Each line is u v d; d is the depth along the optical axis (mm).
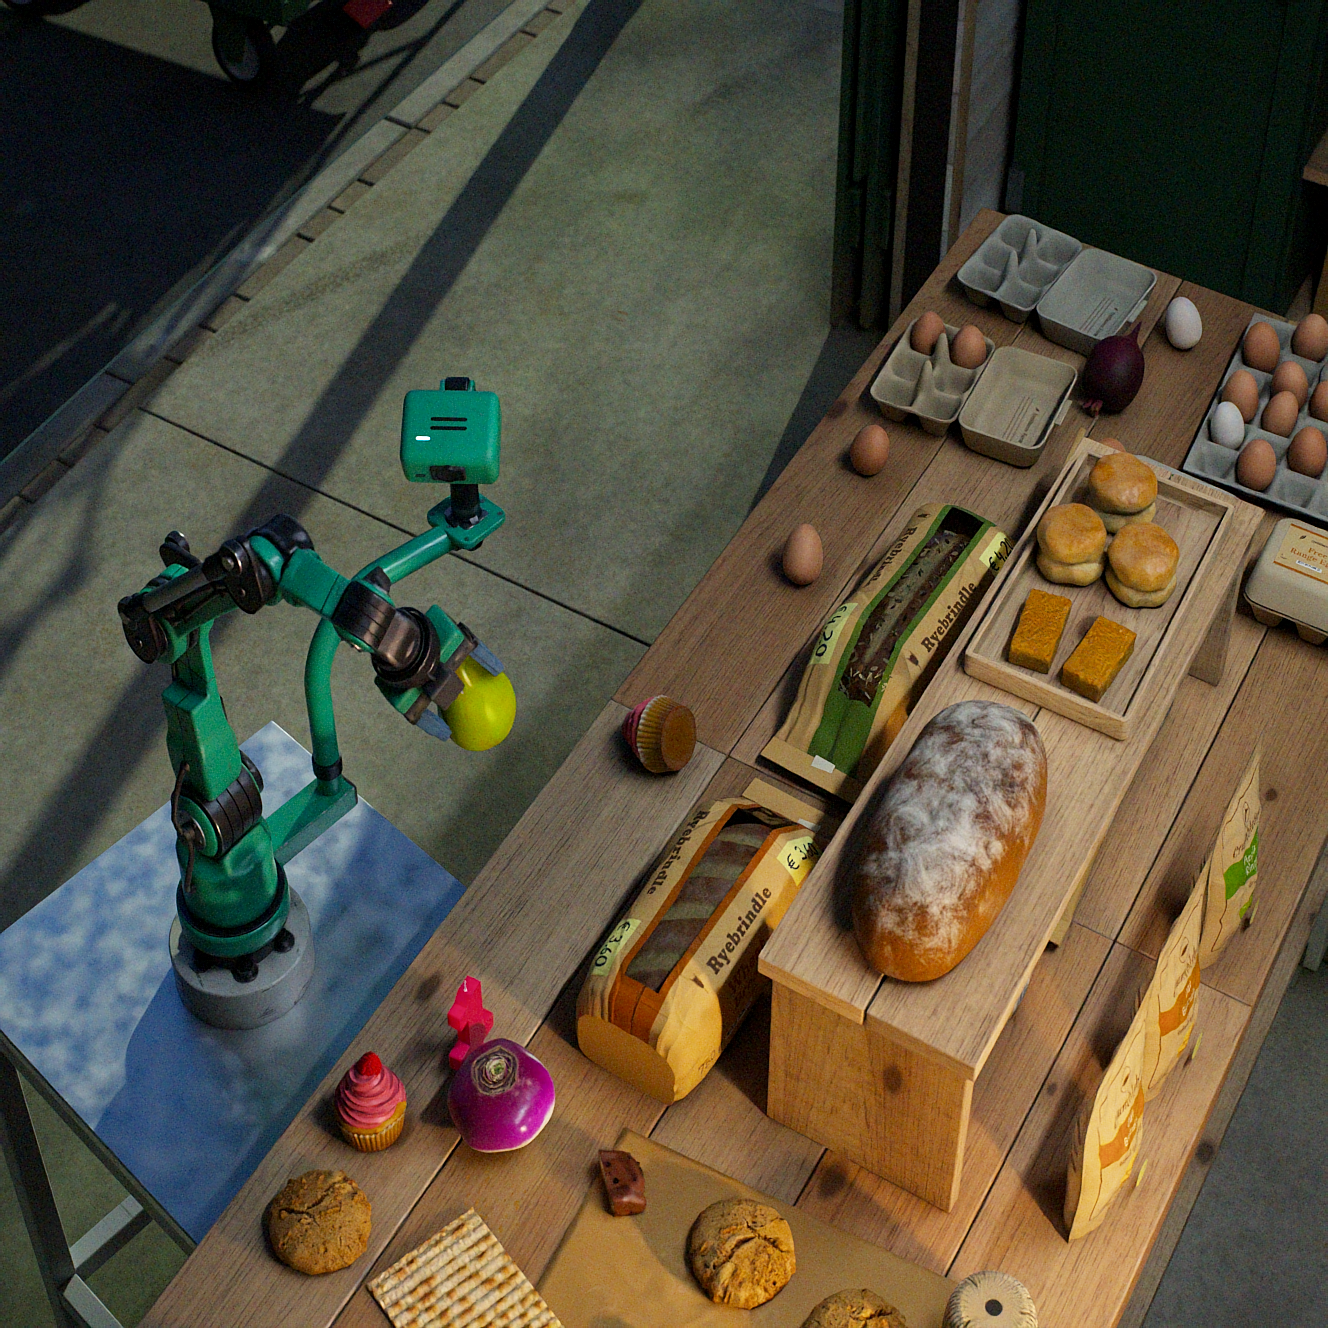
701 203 4351
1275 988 2819
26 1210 2459
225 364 4031
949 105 3713
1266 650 2312
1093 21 3716
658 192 4378
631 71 4682
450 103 4621
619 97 4614
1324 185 3658
